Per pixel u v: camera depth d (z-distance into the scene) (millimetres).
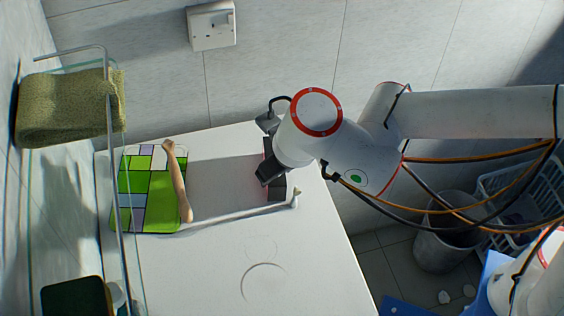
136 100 985
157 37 875
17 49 574
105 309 393
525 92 605
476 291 1724
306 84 1100
